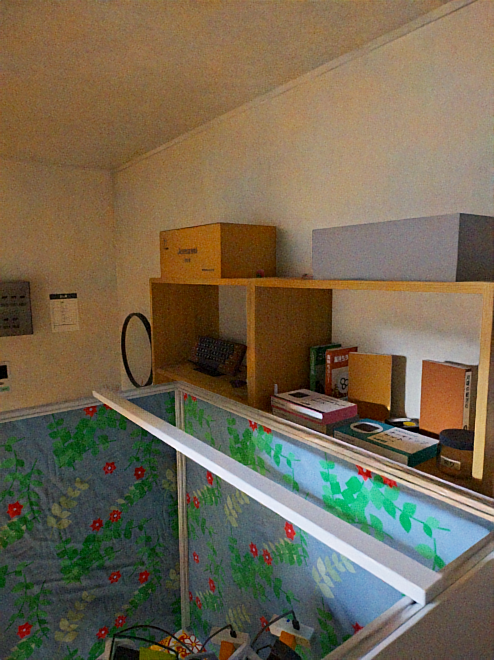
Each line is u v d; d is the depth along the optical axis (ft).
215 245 4.284
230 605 3.951
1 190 7.431
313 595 3.073
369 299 3.993
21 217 7.649
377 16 3.397
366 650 1.248
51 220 7.939
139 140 6.549
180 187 6.515
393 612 1.385
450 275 2.438
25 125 5.836
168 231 4.943
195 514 4.323
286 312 3.998
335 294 4.303
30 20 3.409
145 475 4.211
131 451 4.101
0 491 3.467
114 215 8.582
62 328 8.216
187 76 4.413
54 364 8.209
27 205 7.686
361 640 1.288
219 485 3.927
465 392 3.068
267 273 4.628
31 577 3.671
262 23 3.479
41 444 3.617
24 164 7.598
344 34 3.653
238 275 4.392
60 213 8.018
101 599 4.064
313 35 3.664
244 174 5.304
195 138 6.086
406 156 3.618
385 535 2.545
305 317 4.147
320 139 4.324
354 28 3.563
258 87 4.694
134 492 4.159
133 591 4.254
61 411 3.625
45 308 8.022
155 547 4.353
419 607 1.405
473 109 3.175
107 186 8.472
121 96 4.901
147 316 7.783
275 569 3.388
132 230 7.980
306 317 4.155
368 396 3.766
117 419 3.989
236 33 3.622
